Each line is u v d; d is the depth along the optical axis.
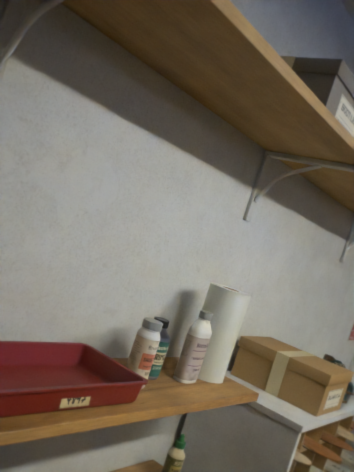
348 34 1.622
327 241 1.932
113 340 1.128
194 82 1.006
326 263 1.982
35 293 0.928
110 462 1.236
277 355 1.428
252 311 1.606
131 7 0.744
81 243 0.982
